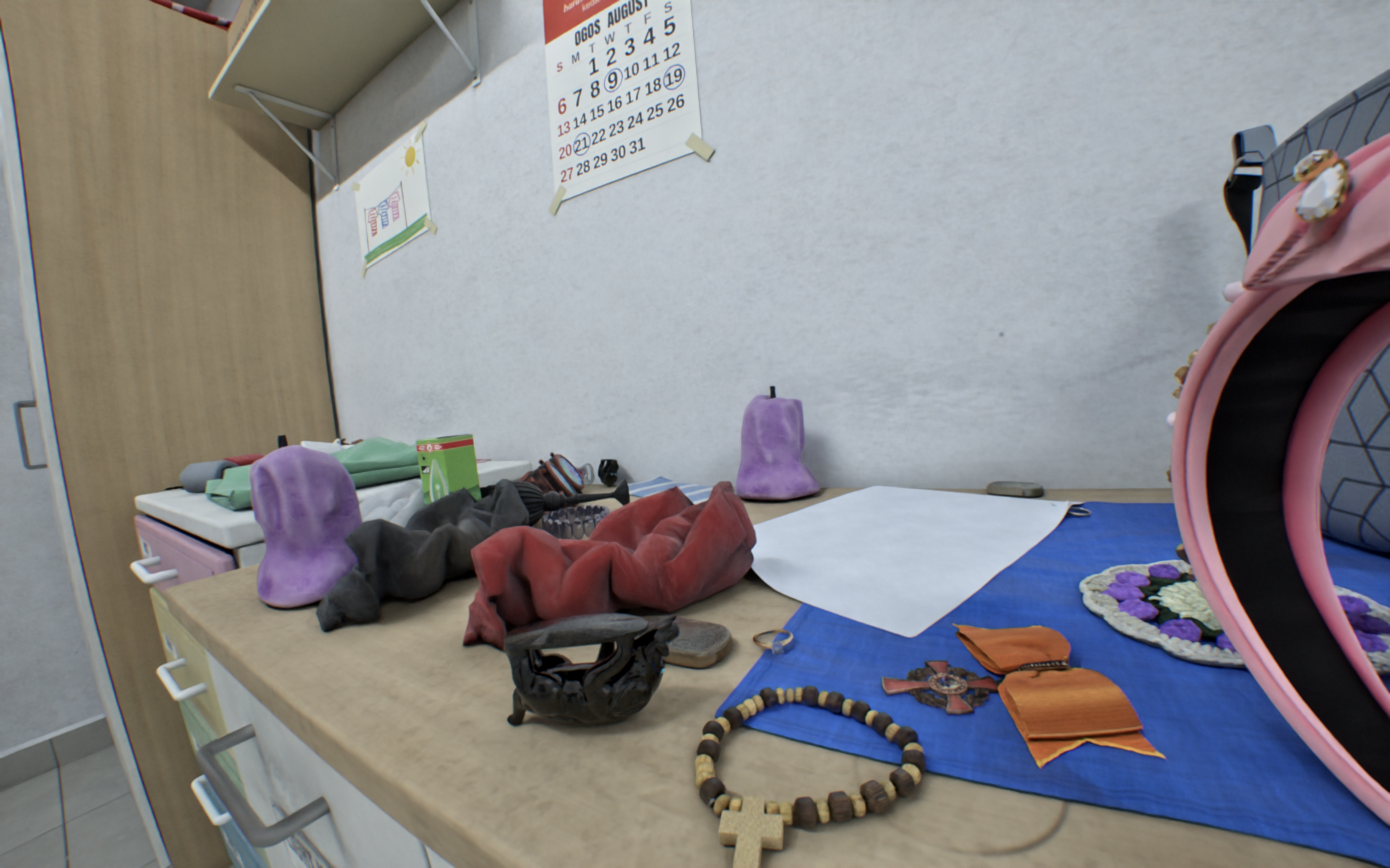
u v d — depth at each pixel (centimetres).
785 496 52.5
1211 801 11.2
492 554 24.3
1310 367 12.3
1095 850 10.8
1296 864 9.3
